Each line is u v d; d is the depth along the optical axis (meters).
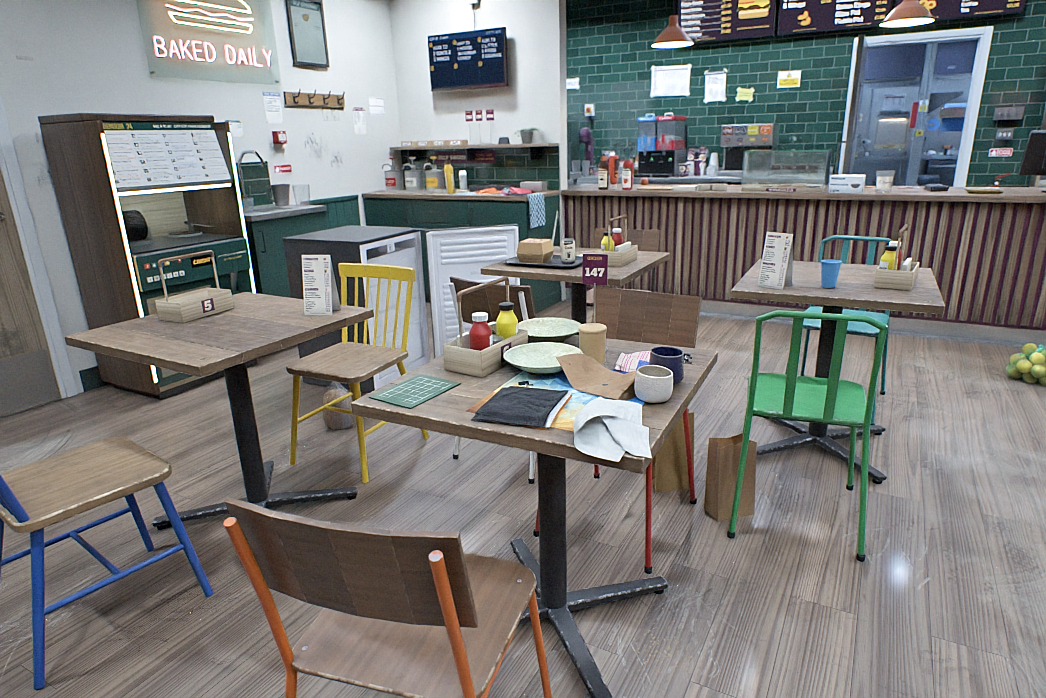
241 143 4.461
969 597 1.919
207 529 2.370
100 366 3.740
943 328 4.317
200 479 2.729
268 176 4.670
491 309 2.552
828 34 6.275
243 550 1.011
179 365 1.834
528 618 1.823
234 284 3.902
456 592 0.963
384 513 2.440
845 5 6.051
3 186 3.298
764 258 2.517
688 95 7.042
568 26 7.452
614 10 7.160
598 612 1.901
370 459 2.860
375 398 1.522
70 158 3.297
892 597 1.928
